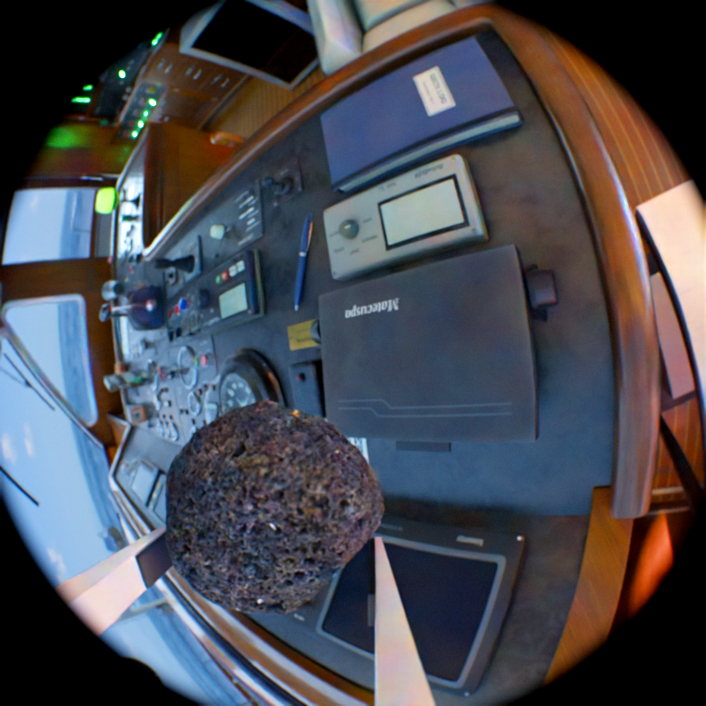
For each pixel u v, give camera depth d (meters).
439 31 0.258
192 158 1.123
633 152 0.706
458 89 0.269
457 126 0.280
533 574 0.263
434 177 0.311
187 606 0.545
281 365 0.535
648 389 0.205
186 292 0.749
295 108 0.420
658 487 0.784
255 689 0.468
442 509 0.377
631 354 0.214
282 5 1.069
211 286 0.605
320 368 0.420
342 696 0.255
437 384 0.287
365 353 0.338
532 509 0.305
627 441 0.219
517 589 0.262
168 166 1.038
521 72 0.237
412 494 0.405
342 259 0.401
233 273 0.543
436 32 0.261
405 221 0.340
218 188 0.600
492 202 0.300
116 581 0.061
